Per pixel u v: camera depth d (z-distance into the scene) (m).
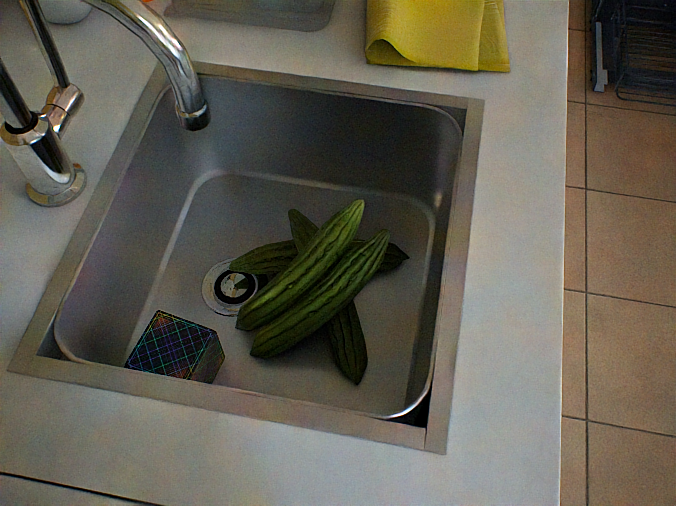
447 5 0.768
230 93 0.733
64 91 0.620
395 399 0.678
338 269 0.648
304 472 0.496
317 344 0.711
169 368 0.629
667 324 1.555
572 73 2.001
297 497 0.487
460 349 0.549
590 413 1.443
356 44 0.747
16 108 0.549
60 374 0.537
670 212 1.726
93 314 0.626
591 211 1.729
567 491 1.356
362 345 0.679
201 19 0.771
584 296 1.596
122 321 0.687
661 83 1.949
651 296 1.595
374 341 0.712
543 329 0.558
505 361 0.543
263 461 0.501
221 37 0.754
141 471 0.498
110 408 0.524
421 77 0.718
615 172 1.798
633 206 1.737
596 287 1.609
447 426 0.513
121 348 0.694
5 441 0.510
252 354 0.702
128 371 0.539
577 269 1.636
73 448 0.507
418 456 0.502
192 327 0.651
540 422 0.516
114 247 0.648
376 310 0.732
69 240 0.608
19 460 0.502
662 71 1.881
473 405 0.523
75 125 0.684
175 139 0.755
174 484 0.492
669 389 1.471
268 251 0.730
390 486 0.491
